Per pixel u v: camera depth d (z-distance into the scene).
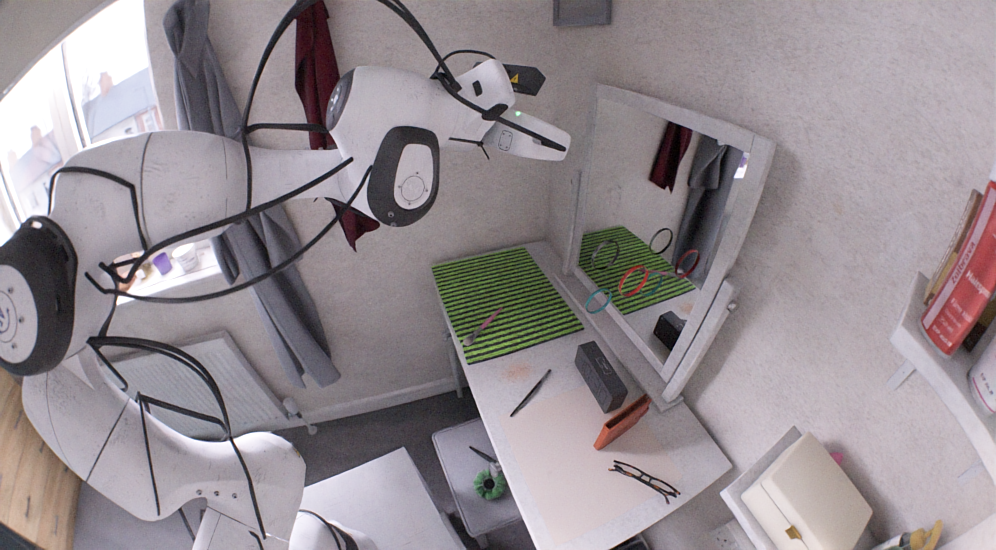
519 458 0.570
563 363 0.748
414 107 0.312
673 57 0.478
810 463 0.268
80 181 0.120
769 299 0.427
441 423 1.400
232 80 0.570
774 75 0.316
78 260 0.127
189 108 0.457
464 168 0.946
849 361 0.290
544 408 0.656
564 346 0.789
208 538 0.194
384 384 1.377
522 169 1.012
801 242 0.354
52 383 0.103
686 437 0.572
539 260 1.072
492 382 0.712
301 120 0.704
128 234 0.165
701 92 0.453
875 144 0.209
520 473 0.546
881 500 0.191
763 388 0.451
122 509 0.715
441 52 0.729
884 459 0.208
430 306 1.208
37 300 0.078
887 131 0.187
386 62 0.699
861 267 0.265
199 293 0.831
